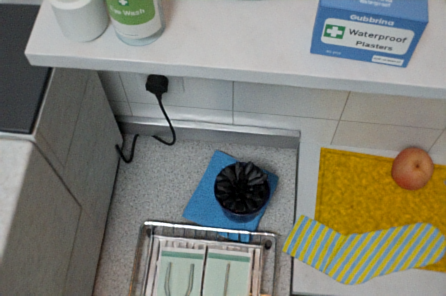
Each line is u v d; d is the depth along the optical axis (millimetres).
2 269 555
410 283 933
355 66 516
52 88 659
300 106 942
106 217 970
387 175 1025
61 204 727
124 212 994
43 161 650
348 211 992
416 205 997
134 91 952
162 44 527
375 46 494
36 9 690
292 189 1017
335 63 518
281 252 960
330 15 468
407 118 941
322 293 926
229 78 530
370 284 933
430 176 965
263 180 904
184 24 539
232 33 534
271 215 993
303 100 924
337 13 464
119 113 1031
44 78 640
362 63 518
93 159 860
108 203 976
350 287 931
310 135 1034
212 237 973
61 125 702
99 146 888
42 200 656
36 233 644
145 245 965
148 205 1001
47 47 526
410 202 1000
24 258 612
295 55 522
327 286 932
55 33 534
